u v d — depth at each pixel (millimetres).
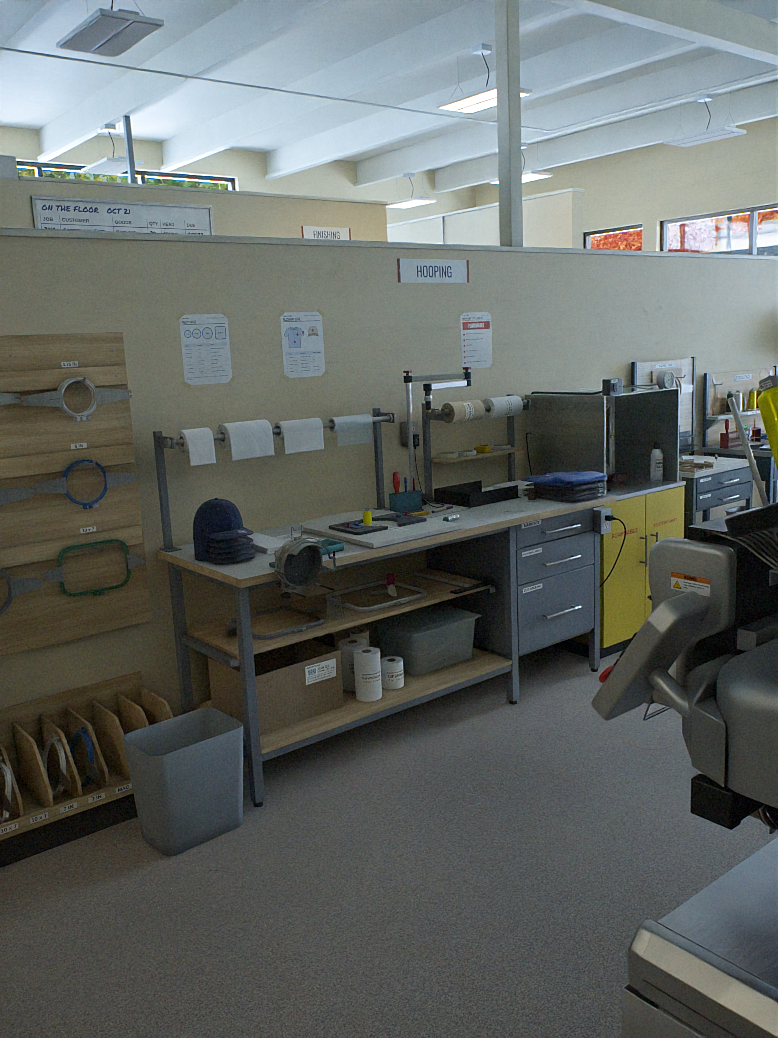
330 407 4134
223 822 3211
